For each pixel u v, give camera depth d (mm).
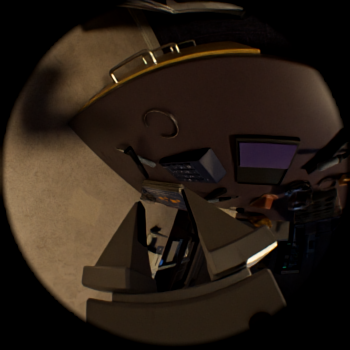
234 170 248
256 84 97
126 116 210
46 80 179
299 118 97
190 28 467
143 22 418
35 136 204
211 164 233
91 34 232
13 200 137
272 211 363
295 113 96
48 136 249
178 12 315
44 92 190
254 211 411
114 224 540
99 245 446
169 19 422
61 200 308
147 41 527
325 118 69
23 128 158
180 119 185
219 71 103
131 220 71
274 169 193
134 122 219
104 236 479
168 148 259
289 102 91
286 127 119
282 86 81
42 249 200
